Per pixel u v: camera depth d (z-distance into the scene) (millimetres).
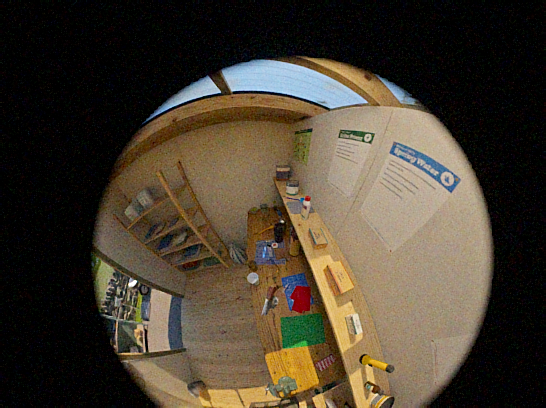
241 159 769
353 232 409
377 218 275
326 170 443
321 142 371
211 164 672
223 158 680
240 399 615
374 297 338
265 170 974
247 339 1244
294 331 688
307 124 378
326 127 279
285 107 236
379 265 306
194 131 286
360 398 140
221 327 1269
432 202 92
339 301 383
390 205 213
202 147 471
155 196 517
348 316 324
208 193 936
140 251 547
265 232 1185
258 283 851
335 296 393
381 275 300
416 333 139
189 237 1120
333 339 663
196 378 619
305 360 569
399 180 154
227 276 1747
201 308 1357
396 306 234
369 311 360
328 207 541
